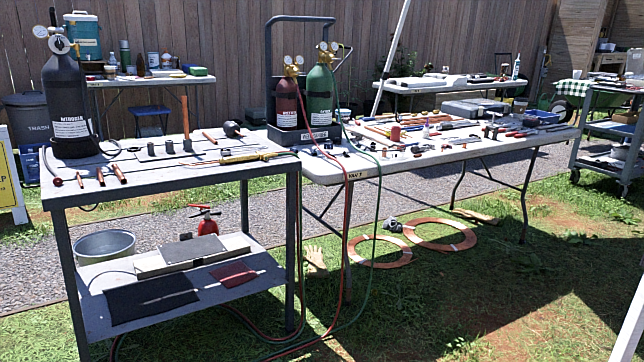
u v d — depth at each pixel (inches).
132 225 112.51
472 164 171.27
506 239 110.78
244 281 71.50
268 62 80.17
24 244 101.49
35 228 108.43
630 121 150.34
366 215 123.03
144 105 181.82
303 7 204.57
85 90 61.49
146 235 107.74
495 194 141.53
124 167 59.40
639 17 318.57
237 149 69.23
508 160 177.17
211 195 132.49
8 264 93.74
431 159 77.77
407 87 157.36
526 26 290.91
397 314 81.89
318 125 84.12
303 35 209.10
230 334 75.29
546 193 143.66
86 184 53.17
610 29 334.09
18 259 95.35
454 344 74.52
